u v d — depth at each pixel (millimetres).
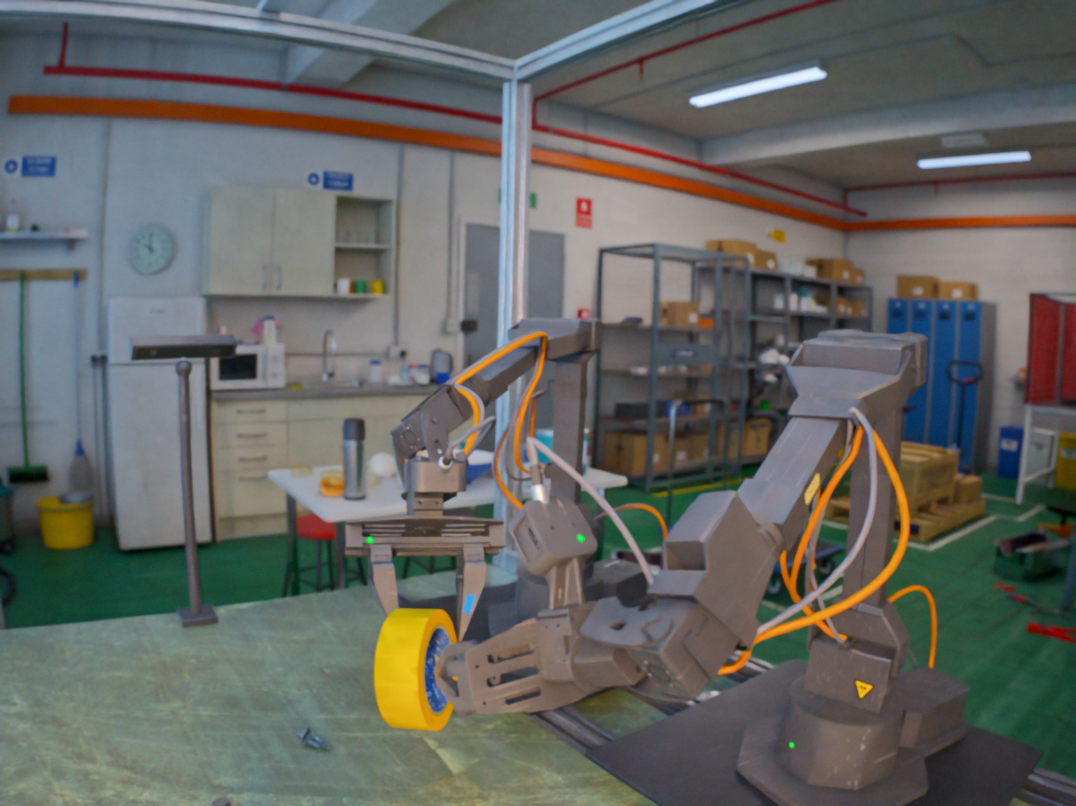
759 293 7376
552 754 765
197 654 964
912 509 4386
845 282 7539
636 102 5639
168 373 3812
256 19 1040
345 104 4830
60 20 888
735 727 747
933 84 4284
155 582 3410
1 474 3873
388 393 4615
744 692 829
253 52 4426
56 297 3968
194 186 4356
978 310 6407
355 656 1004
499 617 1060
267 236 4352
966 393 6580
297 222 4444
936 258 7181
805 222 7741
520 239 1365
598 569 1150
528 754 765
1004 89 4060
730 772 659
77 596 3107
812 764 608
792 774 631
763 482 476
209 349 1058
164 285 4335
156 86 4119
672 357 5779
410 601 1151
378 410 4634
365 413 4588
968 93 4303
